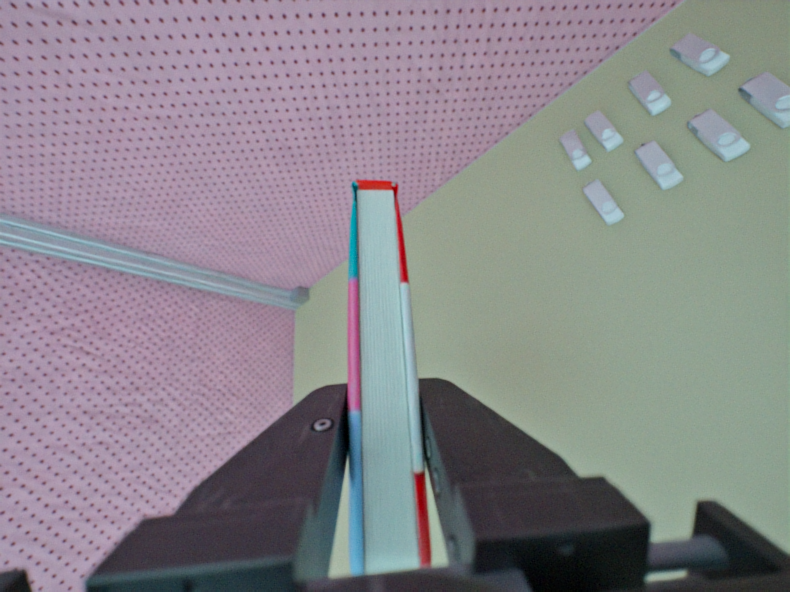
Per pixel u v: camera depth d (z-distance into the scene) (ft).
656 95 1.127
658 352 0.979
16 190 1.499
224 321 2.349
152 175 1.529
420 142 1.571
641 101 1.178
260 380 2.371
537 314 1.277
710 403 0.873
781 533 0.740
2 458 1.380
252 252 2.195
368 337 0.409
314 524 0.210
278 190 1.723
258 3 1.011
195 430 1.943
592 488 0.204
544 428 1.157
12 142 1.296
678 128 1.085
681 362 0.936
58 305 1.712
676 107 1.105
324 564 0.235
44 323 1.644
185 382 2.006
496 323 1.398
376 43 1.158
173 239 1.962
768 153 0.911
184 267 2.171
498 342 1.369
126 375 1.805
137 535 0.181
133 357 1.862
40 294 1.677
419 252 1.870
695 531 0.215
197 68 1.150
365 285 0.434
